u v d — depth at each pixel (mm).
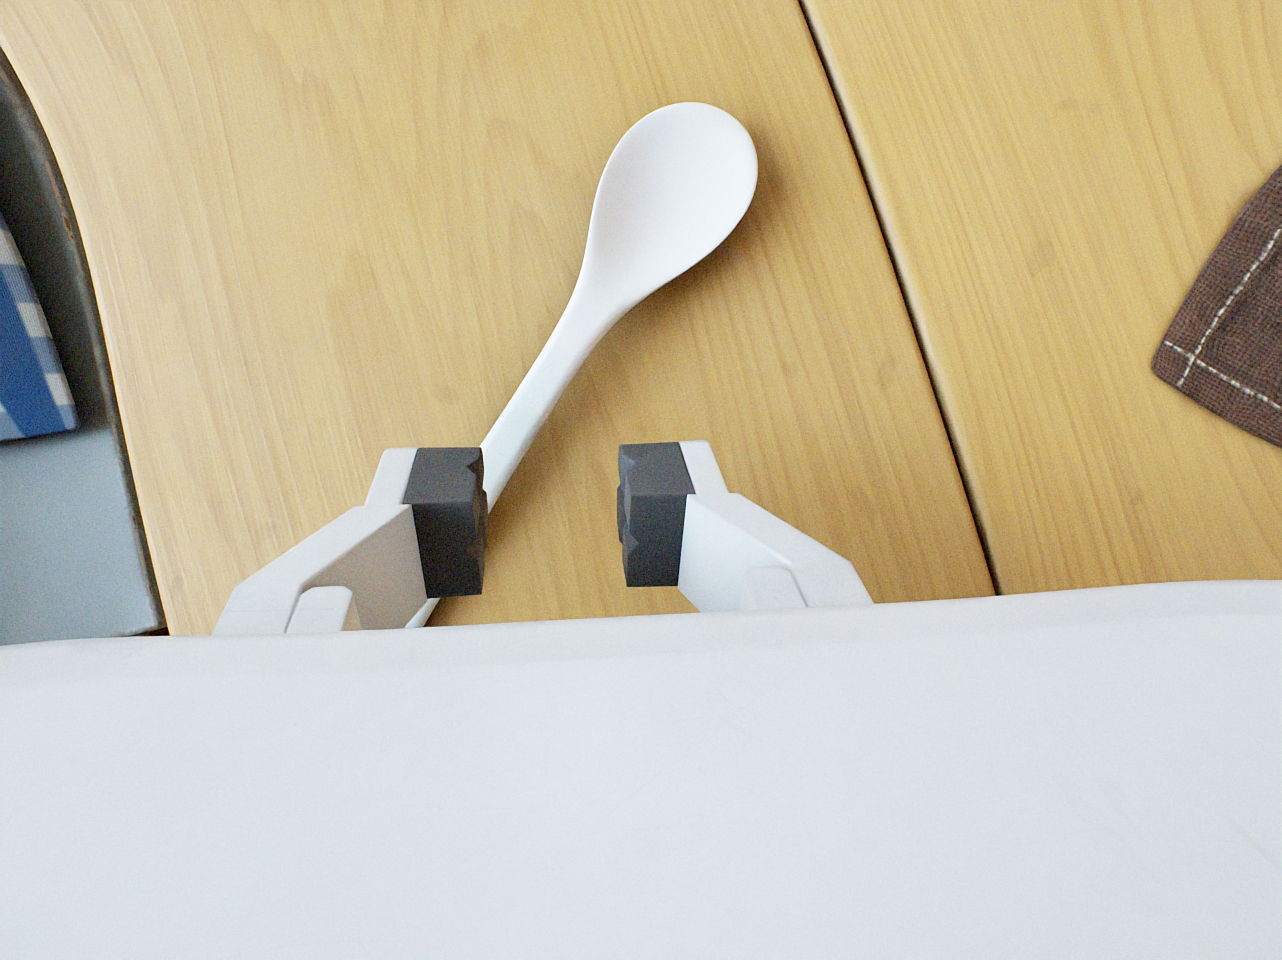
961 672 60
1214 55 160
